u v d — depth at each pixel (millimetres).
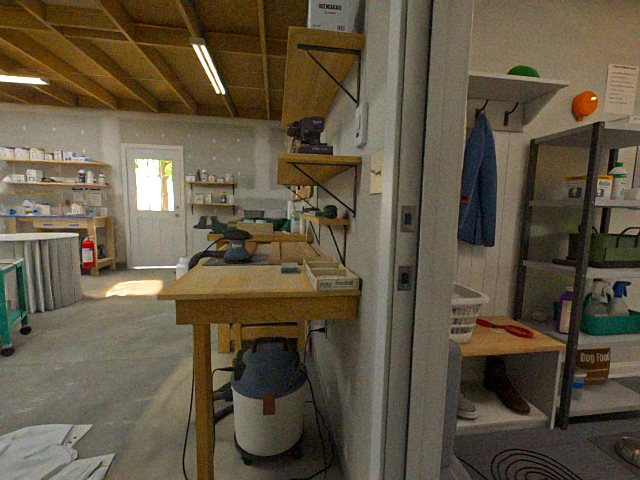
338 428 1313
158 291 3797
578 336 1465
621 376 2026
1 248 2814
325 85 1270
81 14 2562
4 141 4646
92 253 4382
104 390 1763
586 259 1421
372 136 863
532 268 1846
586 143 1657
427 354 736
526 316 1880
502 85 1466
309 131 1275
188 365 2056
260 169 5290
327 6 917
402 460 760
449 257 716
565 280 1895
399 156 673
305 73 1160
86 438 1401
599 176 1457
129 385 1817
